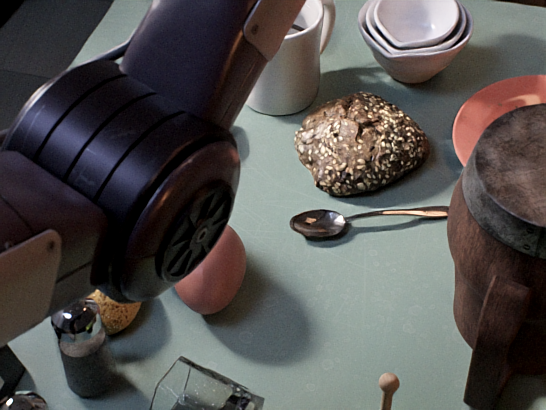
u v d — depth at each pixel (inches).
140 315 29.29
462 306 27.22
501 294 23.65
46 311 15.41
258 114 35.58
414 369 27.74
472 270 24.61
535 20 39.22
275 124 35.18
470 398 26.34
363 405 26.95
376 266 30.43
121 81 17.17
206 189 16.68
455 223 24.88
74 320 25.04
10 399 23.34
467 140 33.52
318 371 27.76
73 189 16.15
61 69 84.84
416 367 27.79
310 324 28.92
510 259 23.43
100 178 16.00
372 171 32.16
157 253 16.54
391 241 31.14
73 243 15.05
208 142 16.84
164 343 28.56
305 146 33.44
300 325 28.91
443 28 35.87
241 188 32.95
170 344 28.53
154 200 15.89
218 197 17.31
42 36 88.25
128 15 40.06
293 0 17.50
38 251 14.33
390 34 34.96
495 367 24.72
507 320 23.74
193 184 16.39
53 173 16.29
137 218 16.06
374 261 30.57
